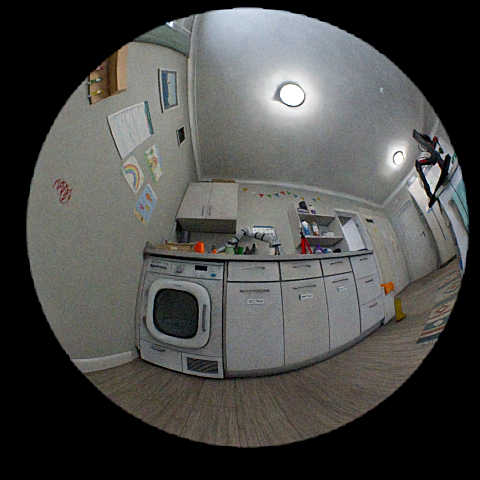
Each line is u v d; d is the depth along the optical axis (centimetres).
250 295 76.9
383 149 132.3
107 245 44.7
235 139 165.4
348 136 138.5
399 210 203.6
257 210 197.5
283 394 26.6
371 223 220.8
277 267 88.9
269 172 218.3
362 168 184.6
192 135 149.0
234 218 145.3
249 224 182.2
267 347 58.5
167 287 70.2
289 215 192.6
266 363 51.8
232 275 83.0
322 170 206.1
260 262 89.9
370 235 200.1
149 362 40.1
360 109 90.8
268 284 81.8
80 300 17.8
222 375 45.4
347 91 74.7
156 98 52.5
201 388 30.8
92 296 26.7
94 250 34.5
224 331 63.9
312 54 41.3
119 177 49.7
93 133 19.3
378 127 101.5
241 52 52.7
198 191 163.5
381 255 175.7
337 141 151.7
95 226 35.8
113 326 33.4
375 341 42.9
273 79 87.1
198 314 64.8
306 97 102.8
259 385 38.2
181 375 39.3
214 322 66.4
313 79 76.6
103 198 40.0
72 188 18.0
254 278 83.3
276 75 81.5
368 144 137.5
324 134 146.7
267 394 28.6
